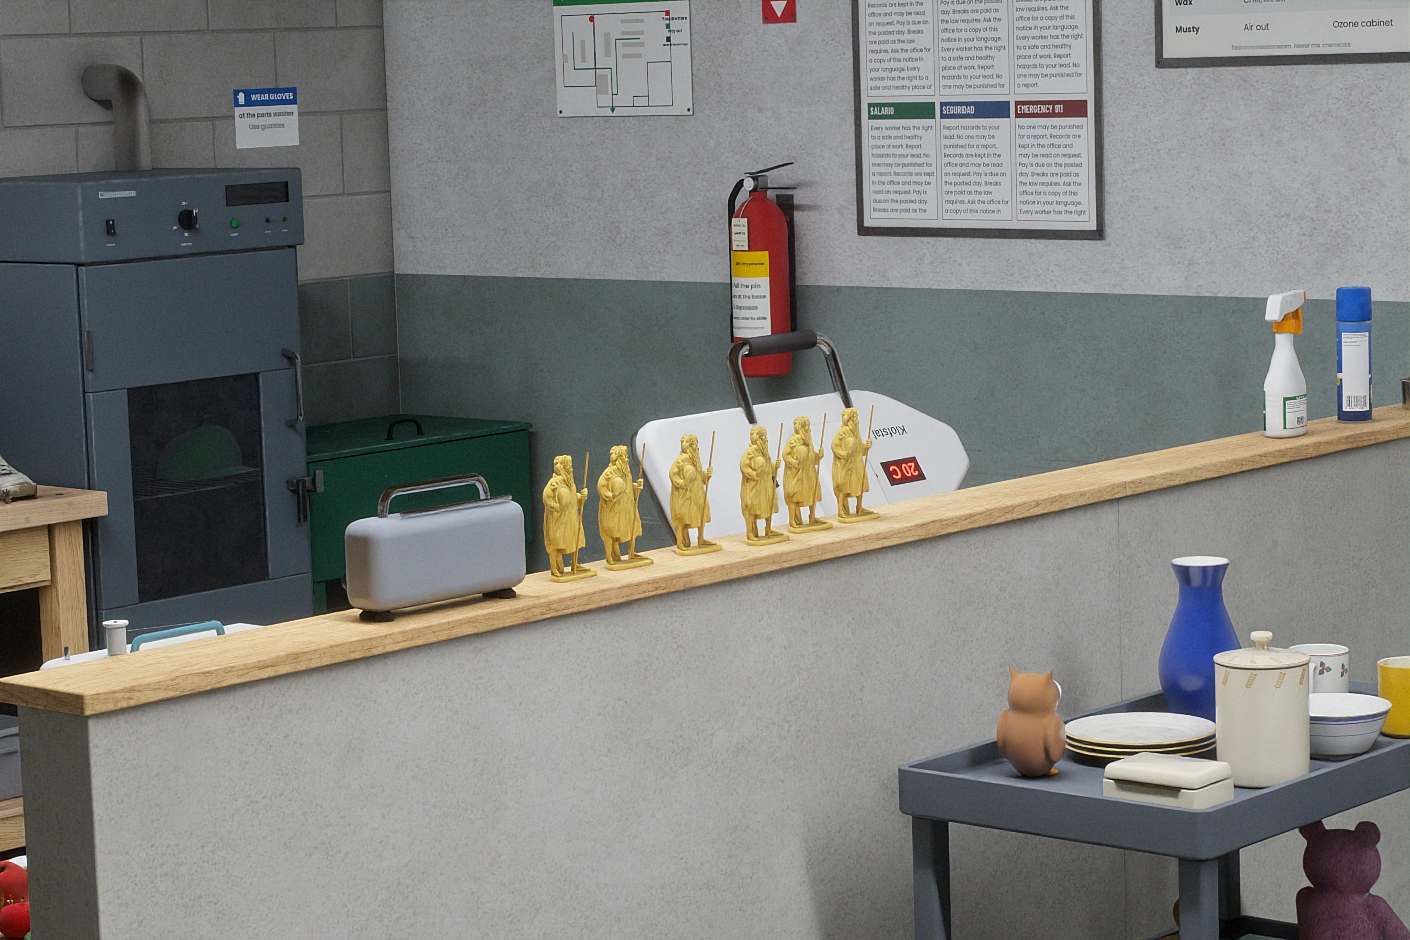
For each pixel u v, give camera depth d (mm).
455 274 8358
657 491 4747
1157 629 4957
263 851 3687
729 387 7803
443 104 8317
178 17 7935
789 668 4335
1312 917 4515
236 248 7381
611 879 4107
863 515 4529
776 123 7619
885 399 5137
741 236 7516
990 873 4685
